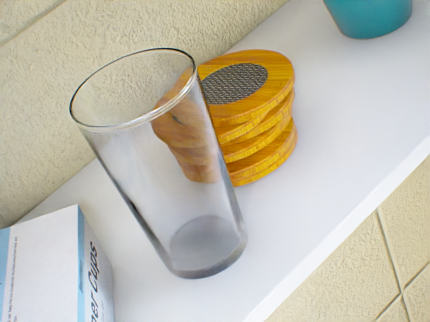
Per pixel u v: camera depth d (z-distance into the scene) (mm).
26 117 799
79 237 664
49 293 623
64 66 811
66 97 821
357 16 838
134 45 854
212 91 751
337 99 804
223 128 720
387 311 1254
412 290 1281
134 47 855
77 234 664
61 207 815
